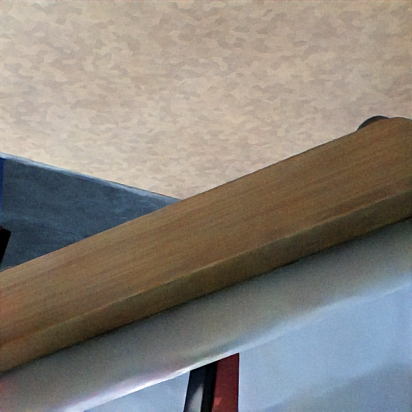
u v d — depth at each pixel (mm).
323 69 252
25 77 256
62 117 279
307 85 261
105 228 2438
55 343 156
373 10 225
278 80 258
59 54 245
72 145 298
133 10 225
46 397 151
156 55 245
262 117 279
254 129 287
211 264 149
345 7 224
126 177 323
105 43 239
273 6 223
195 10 225
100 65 250
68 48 242
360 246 151
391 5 223
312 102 270
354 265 147
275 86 261
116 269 161
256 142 296
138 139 294
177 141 295
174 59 247
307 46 241
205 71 253
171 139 294
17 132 289
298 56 246
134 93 265
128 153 304
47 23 231
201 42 239
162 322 155
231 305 151
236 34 235
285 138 293
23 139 294
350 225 148
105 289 156
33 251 2619
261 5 223
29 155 305
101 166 314
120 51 243
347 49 242
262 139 294
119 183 331
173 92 264
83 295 157
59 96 267
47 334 154
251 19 229
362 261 147
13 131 288
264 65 250
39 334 153
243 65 250
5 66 251
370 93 265
